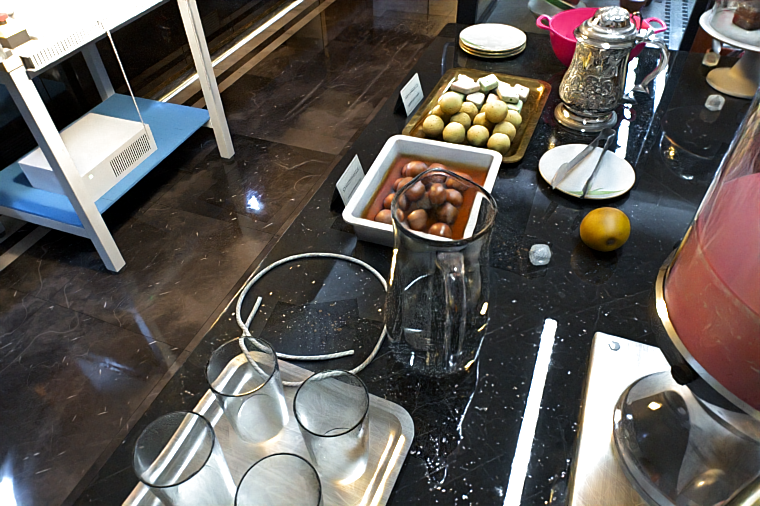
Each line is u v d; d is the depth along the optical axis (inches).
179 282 77.85
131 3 67.93
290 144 103.28
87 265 80.95
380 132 39.36
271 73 125.29
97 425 61.90
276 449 21.93
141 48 110.51
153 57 114.10
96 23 63.77
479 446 21.94
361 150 37.74
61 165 65.52
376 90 117.85
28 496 56.27
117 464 21.84
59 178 67.26
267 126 108.30
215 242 83.81
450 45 49.84
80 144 79.63
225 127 95.52
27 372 67.43
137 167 82.91
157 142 87.91
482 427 22.53
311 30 142.83
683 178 34.36
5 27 56.64
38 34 59.29
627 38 34.33
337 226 31.99
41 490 56.69
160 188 94.34
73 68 97.10
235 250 82.37
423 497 20.54
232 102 115.86
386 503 20.42
